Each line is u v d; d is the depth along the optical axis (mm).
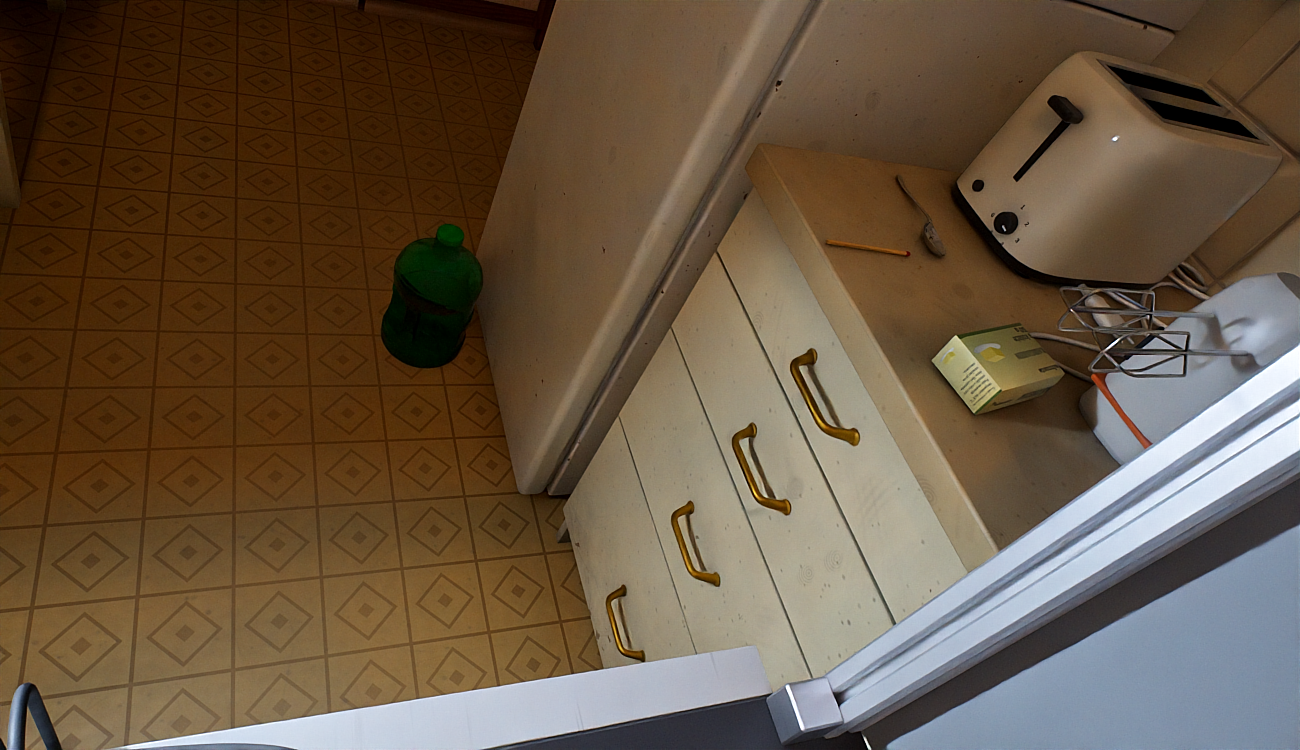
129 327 1447
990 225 881
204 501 1295
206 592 1209
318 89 2075
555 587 1416
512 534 1452
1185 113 830
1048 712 385
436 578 1349
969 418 680
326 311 1626
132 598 1168
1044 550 357
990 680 415
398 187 1942
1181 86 884
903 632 429
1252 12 986
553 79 1327
